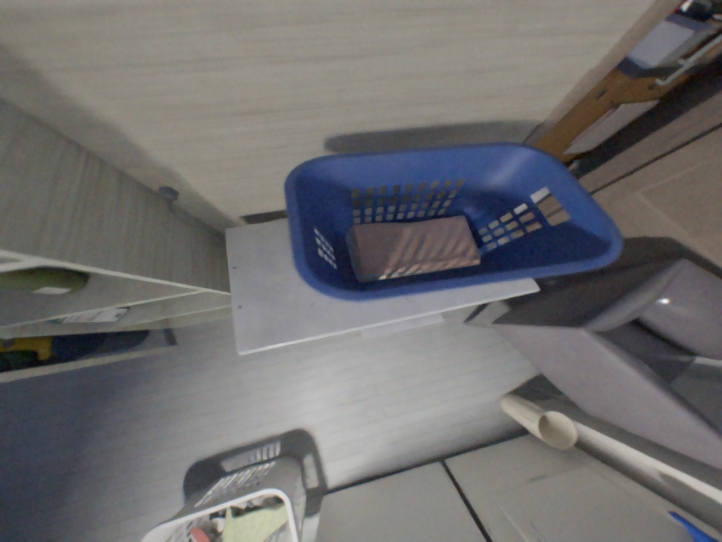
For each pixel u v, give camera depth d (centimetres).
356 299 24.5
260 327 46.1
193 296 84.7
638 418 64.7
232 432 104.3
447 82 36.6
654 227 89.5
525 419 95.0
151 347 119.0
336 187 40.0
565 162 156.1
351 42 28.4
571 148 132.3
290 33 26.4
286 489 80.0
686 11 90.0
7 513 90.5
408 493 85.9
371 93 35.7
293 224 28.5
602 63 38.0
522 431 108.2
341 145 44.6
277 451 101.8
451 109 41.7
